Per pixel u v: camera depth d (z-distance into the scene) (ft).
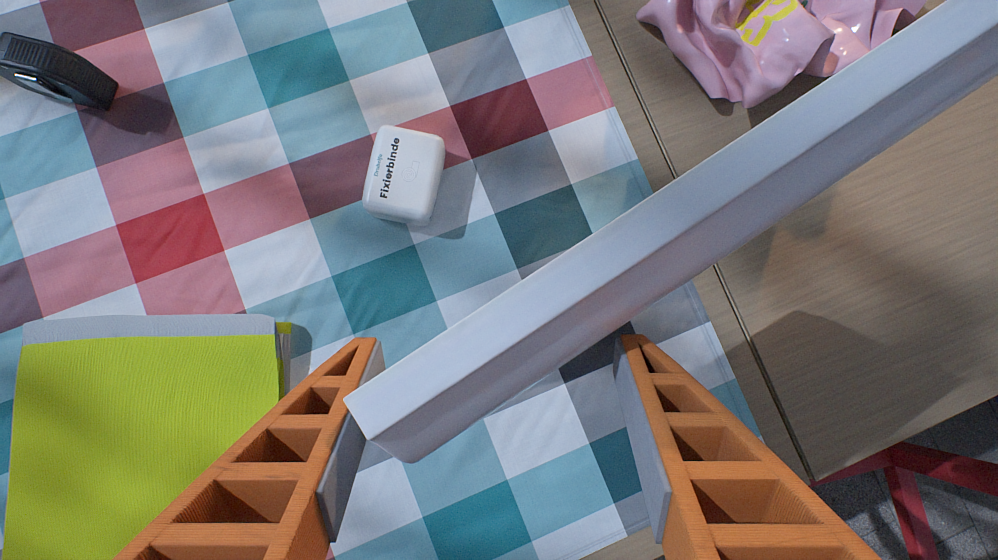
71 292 1.162
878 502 3.732
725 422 0.284
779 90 1.218
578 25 1.324
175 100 1.231
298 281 1.198
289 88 1.253
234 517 0.274
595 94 1.304
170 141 1.218
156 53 1.242
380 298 1.206
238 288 1.187
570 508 1.176
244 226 1.206
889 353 1.274
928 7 1.401
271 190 1.220
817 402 1.247
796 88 1.346
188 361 1.112
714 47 1.267
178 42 1.249
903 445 3.060
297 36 1.271
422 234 1.231
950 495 3.774
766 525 0.228
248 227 1.206
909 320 1.288
